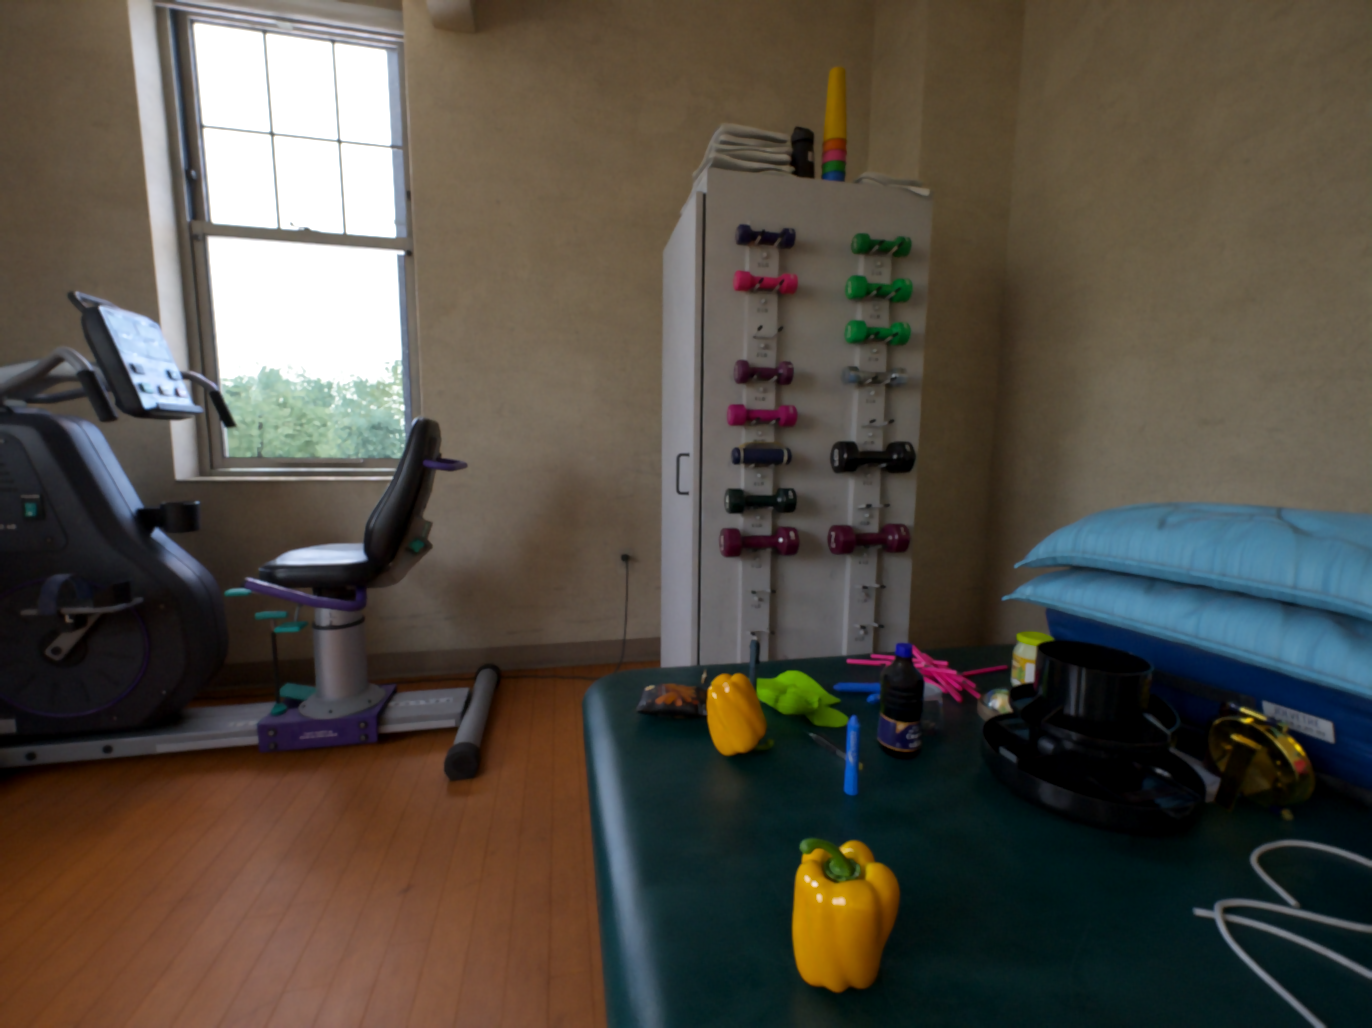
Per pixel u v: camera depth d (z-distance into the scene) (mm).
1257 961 524
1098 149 1924
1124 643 992
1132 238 1814
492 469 2380
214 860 1345
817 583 1590
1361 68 1308
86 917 1187
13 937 1141
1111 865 640
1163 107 1721
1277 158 1455
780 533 1497
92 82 1982
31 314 2020
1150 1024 467
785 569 1567
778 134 1489
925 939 540
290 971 1066
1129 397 1829
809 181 1459
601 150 2325
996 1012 474
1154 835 671
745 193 1431
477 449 2360
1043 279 2143
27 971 1069
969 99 2210
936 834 686
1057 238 2082
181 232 2205
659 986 491
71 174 1998
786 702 975
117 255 2049
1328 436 1365
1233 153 1547
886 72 2404
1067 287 2044
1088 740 703
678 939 536
